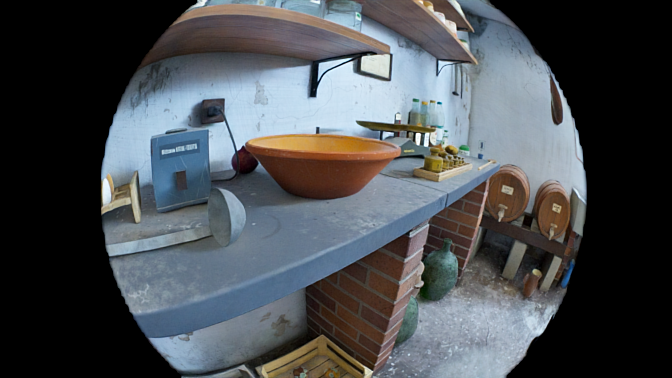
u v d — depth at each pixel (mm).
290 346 951
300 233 302
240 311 200
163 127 431
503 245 1925
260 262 234
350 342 811
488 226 1545
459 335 1001
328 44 492
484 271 1566
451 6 782
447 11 871
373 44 486
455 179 655
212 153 559
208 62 460
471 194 1269
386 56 905
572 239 999
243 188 455
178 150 302
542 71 1160
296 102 699
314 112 759
